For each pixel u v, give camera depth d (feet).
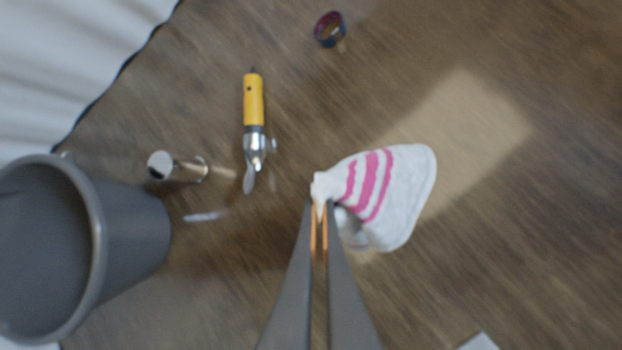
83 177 1.762
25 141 2.712
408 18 2.038
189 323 2.374
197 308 2.362
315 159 2.163
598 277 1.651
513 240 1.778
